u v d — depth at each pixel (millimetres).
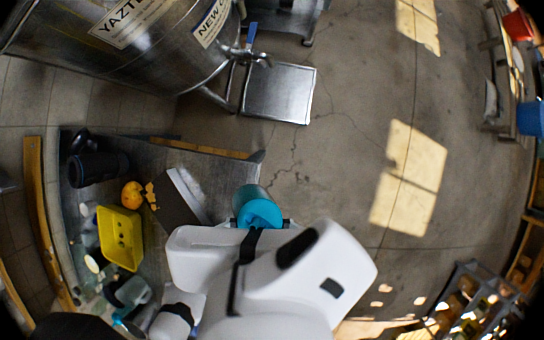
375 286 1491
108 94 672
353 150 1354
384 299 1512
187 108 1358
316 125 1343
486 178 1324
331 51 1272
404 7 1174
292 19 1093
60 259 450
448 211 1382
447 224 1398
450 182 1349
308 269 102
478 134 1278
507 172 1297
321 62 1287
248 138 1370
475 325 827
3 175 205
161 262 571
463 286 1238
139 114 943
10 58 166
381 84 1285
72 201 534
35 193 352
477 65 1183
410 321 1563
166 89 538
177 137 1329
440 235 1413
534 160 1209
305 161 1375
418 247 1432
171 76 462
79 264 543
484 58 1159
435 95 1267
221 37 472
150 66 367
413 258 1447
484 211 1367
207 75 580
